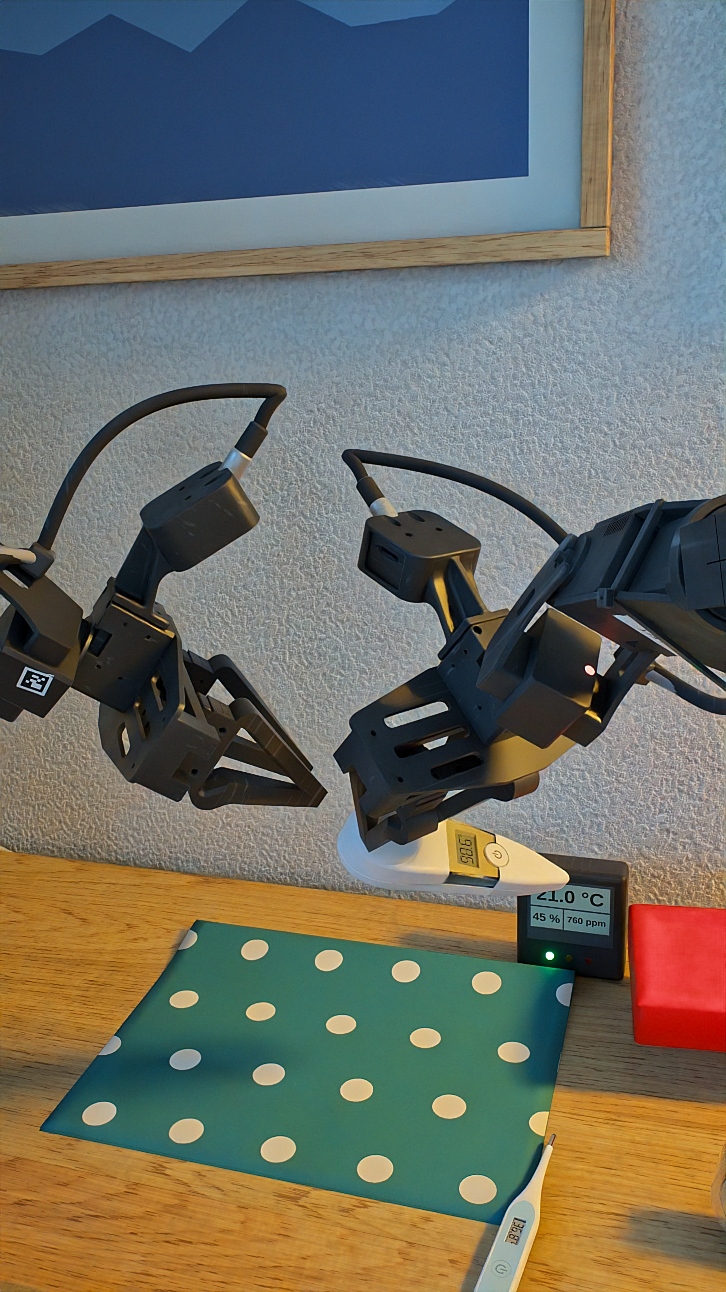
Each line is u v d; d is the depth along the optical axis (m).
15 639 0.477
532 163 0.719
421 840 0.601
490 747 0.509
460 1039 0.734
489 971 0.792
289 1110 0.677
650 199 0.717
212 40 0.756
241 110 0.764
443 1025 0.749
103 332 0.860
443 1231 0.585
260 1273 0.564
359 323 0.798
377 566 0.533
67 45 0.787
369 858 0.586
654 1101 0.671
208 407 0.852
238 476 0.509
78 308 0.860
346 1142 0.649
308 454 0.839
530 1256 0.567
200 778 0.512
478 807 0.884
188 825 0.975
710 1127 0.649
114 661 0.509
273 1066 0.717
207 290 0.824
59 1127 0.671
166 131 0.784
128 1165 0.640
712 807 0.826
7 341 0.887
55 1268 0.573
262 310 0.816
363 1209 0.601
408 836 0.514
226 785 0.521
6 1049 0.746
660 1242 0.572
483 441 0.796
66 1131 0.668
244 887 0.941
